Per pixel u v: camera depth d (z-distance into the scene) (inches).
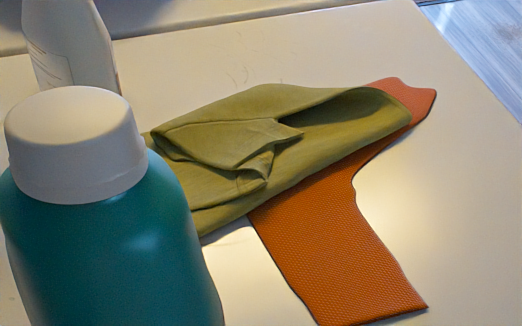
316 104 41.19
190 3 50.28
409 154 40.32
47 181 24.21
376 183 39.04
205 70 45.60
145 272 24.87
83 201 24.50
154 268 24.93
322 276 35.10
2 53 47.88
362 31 47.55
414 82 44.15
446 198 38.19
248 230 37.32
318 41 47.05
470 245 36.19
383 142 40.80
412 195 38.41
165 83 44.95
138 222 24.84
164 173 26.13
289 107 41.29
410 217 37.47
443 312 33.79
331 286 34.71
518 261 35.46
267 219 37.53
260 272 35.62
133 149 24.68
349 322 33.34
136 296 24.93
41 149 23.55
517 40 113.06
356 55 46.00
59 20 39.33
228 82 44.79
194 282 25.64
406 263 35.64
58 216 24.67
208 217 37.15
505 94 105.23
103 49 40.44
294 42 47.07
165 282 25.12
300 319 33.84
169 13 49.62
